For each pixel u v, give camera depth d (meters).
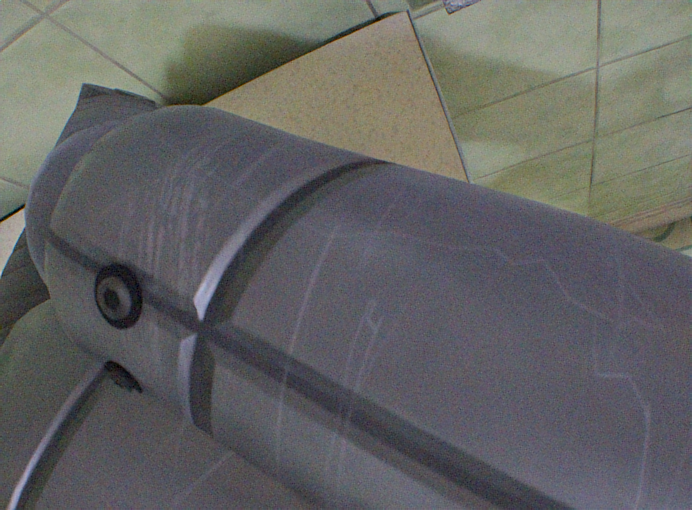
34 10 0.279
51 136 0.395
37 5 0.277
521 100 0.487
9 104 0.348
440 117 0.307
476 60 0.418
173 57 0.350
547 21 0.381
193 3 0.308
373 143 0.321
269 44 0.359
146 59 0.345
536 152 0.598
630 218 0.892
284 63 0.382
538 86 0.468
